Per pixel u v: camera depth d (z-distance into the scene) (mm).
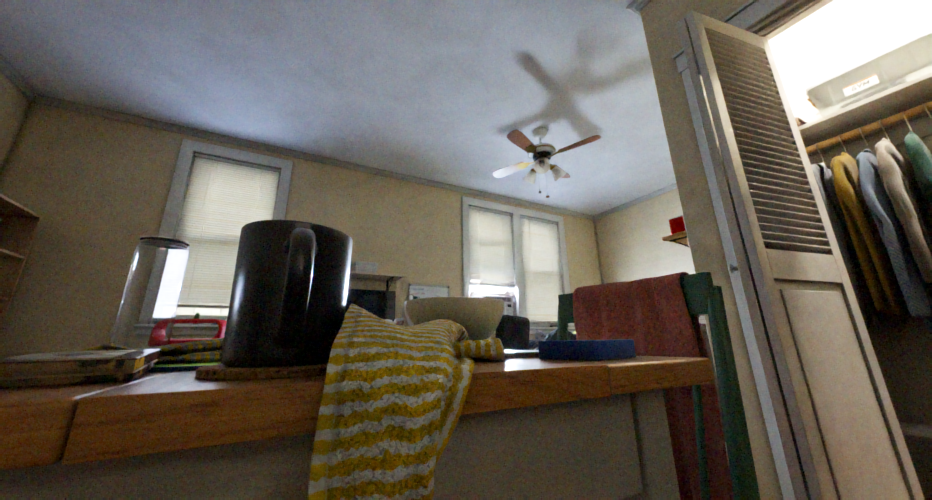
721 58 1318
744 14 1488
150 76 2502
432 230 4059
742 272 1082
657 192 4577
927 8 1555
